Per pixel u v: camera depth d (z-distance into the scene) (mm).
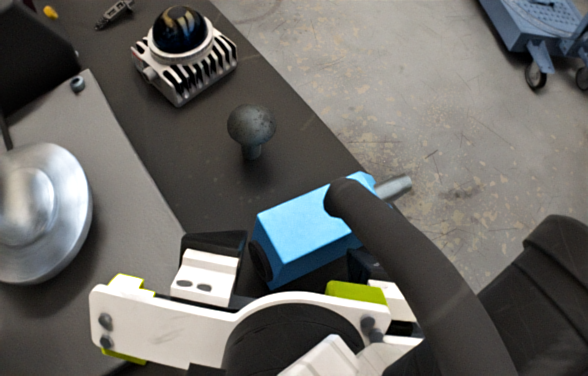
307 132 318
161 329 151
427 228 1165
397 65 1427
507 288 63
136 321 150
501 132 1342
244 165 302
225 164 301
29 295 234
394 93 1368
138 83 328
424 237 50
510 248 1155
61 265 220
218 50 312
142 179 276
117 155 282
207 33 303
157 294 174
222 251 181
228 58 324
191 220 281
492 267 1126
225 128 314
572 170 1306
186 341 152
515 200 1229
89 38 349
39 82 307
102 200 267
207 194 290
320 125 322
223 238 197
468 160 1278
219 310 158
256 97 329
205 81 320
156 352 154
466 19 1596
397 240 51
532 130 1363
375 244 55
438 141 1299
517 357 51
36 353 218
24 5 252
